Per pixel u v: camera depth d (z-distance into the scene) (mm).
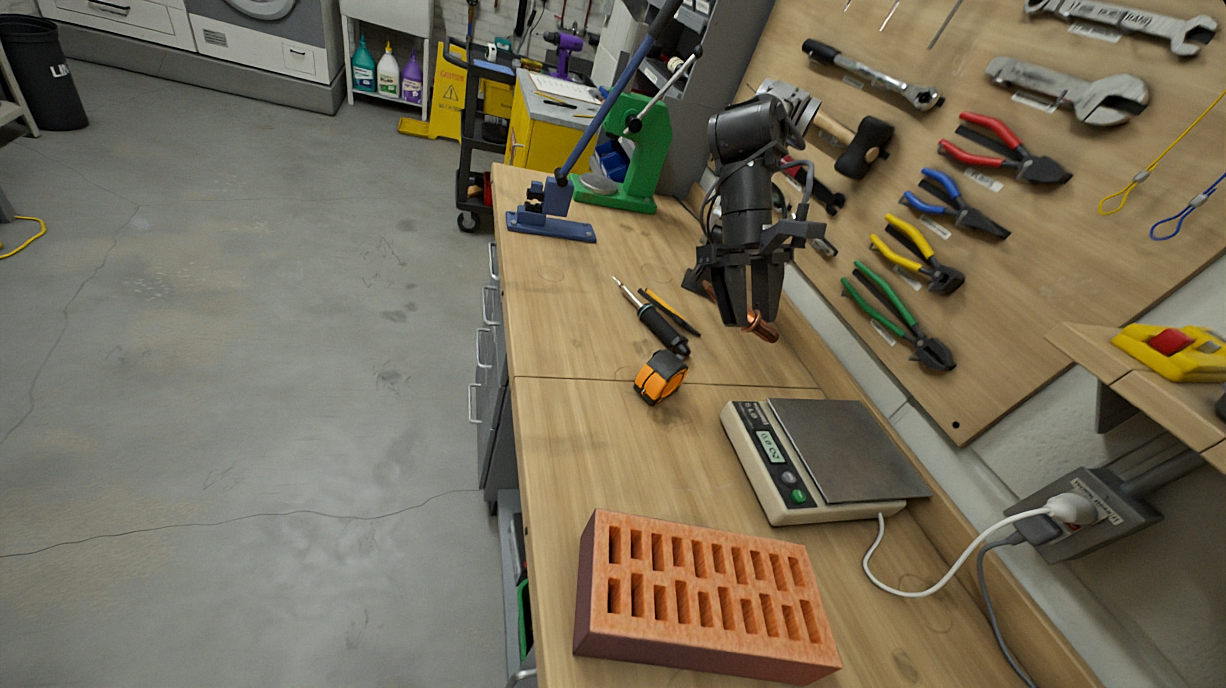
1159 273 496
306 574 1212
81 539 1145
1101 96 537
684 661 445
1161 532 495
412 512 1404
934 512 676
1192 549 475
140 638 1045
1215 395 378
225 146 2588
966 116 670
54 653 994
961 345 668
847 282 846
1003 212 631
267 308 1826
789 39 1051
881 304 792
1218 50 462
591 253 1021
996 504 633
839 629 540
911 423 748
